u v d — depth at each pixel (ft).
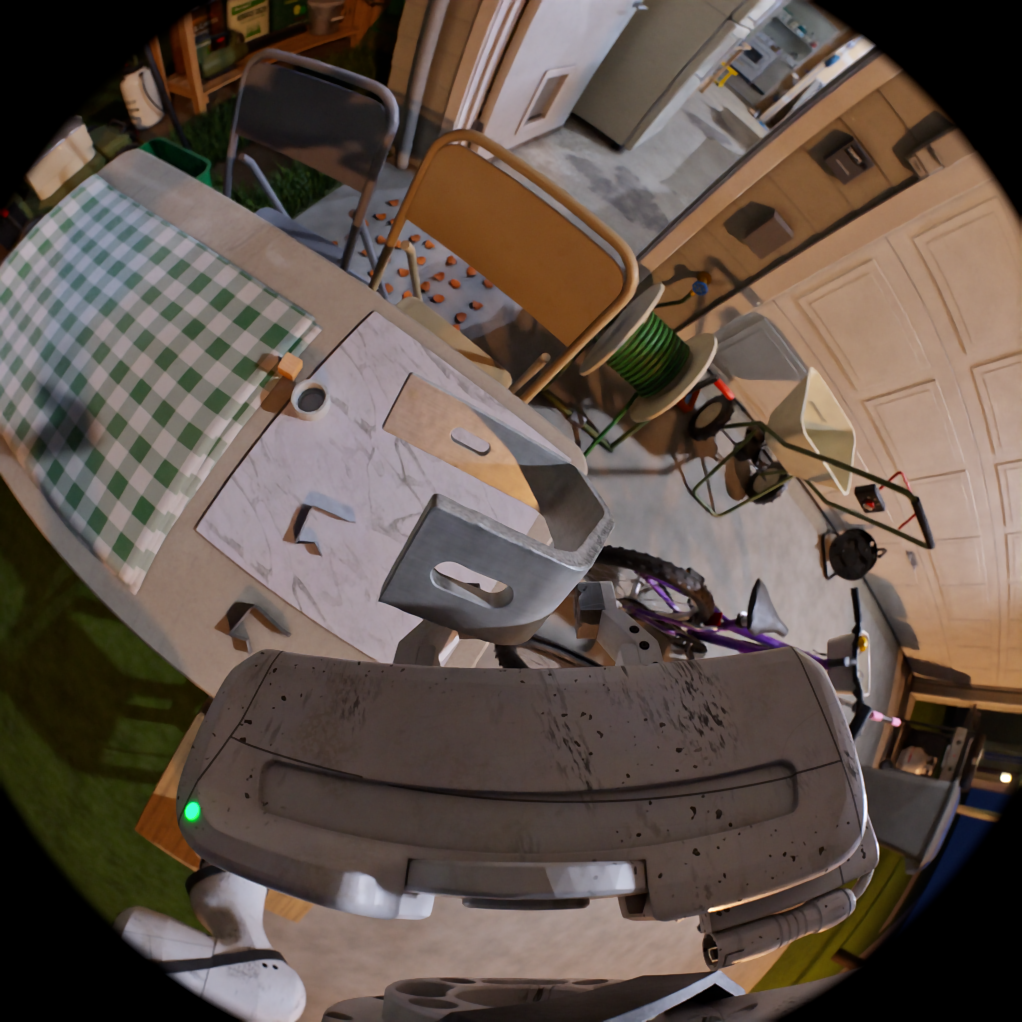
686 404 5.345
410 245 2.265
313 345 1.613
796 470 4.310
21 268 0.916
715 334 5.143
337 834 0.221
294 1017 0.502
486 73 2.964
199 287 1.416
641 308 3.530
